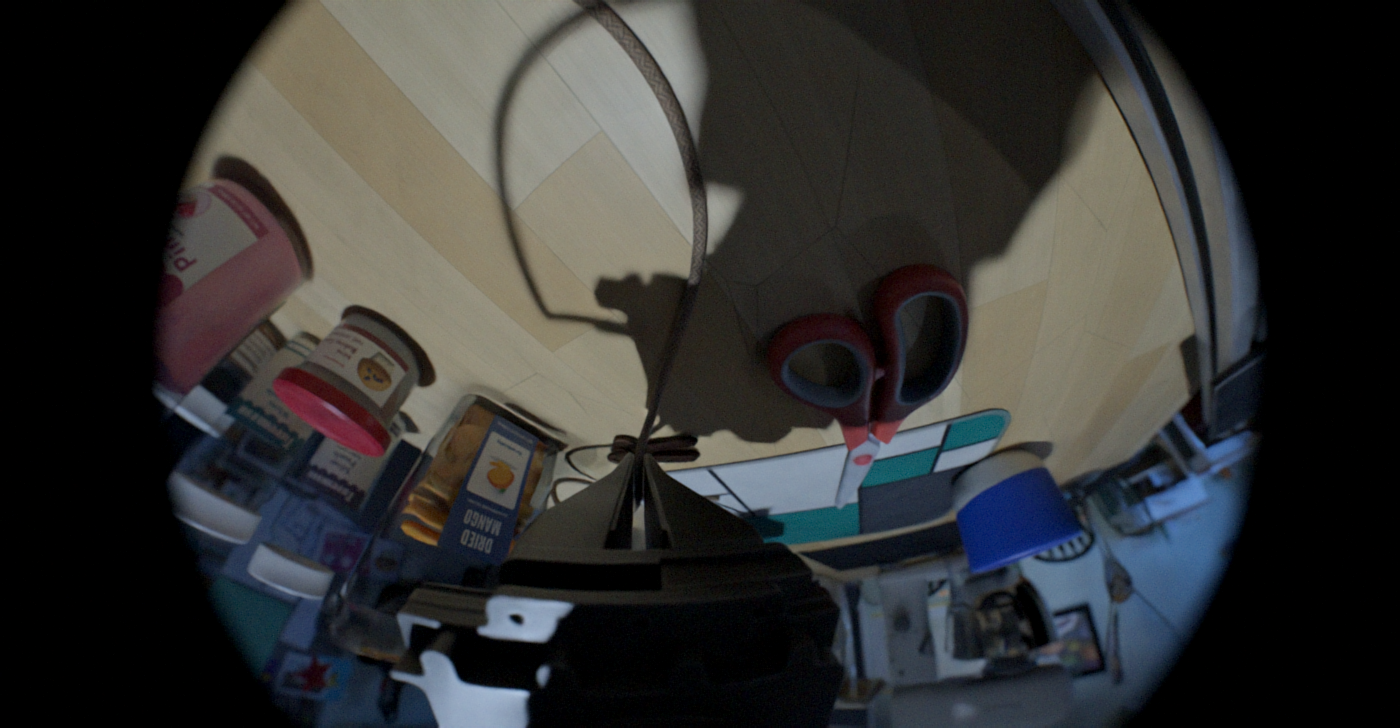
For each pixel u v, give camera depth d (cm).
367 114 5.7
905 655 47.1
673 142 7.2
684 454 17.8
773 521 28.3
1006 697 31.6
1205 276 5.9
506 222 8.7
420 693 60.1
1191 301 7.7
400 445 90.4
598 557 5.5
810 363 12.8
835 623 5.1
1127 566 132.6
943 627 193.8
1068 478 24.4
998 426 15.9
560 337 12.3
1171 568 109.1
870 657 208.6
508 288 10.6
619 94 6.3
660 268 10.0
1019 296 9.6
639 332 12.0
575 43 5.4
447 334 12.4
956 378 13.1
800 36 5.2
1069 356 11.5
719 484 21.8
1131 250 7.2
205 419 8.0
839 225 8.6
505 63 5.5
